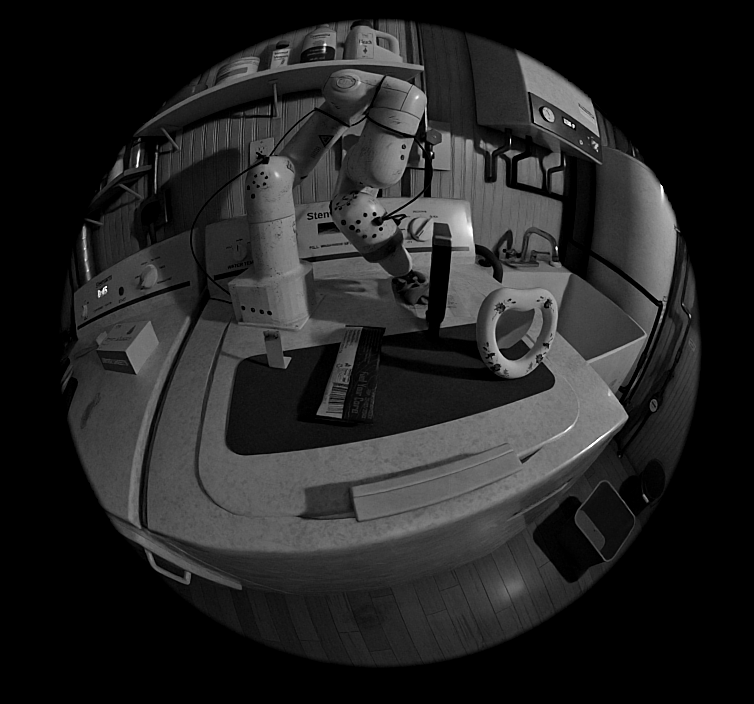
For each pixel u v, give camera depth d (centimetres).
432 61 47.8
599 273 83.6
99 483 15.9
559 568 66.0
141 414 29.4
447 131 64.7
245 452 26.7
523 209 86.9
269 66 33.5
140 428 27.3
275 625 51.7
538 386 34.4
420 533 21.7
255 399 33.1
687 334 57.8
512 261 89.6
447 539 28.7
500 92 46.1
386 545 21.9
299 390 34.7
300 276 44.8
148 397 32.4
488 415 31.4
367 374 34.6
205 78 26.3
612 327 76.1
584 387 34.6
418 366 38.4
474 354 40.3
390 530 21.4
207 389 35.8
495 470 22.9
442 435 29.5
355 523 22.0
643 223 51.8
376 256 44.9
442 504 23.4
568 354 41.3
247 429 29.2
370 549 21.8
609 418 29.0
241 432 28.8
